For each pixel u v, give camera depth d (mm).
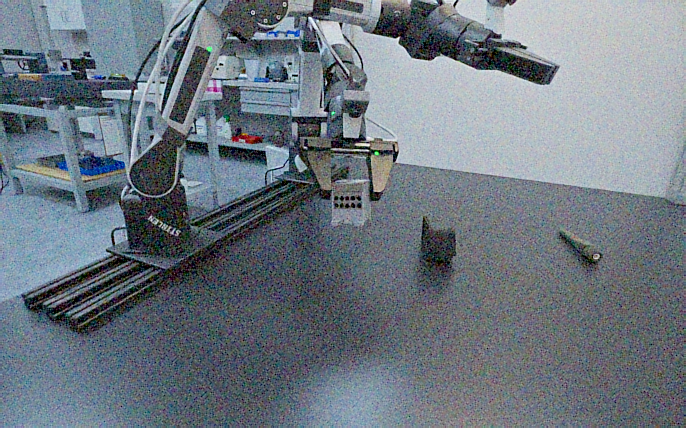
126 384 348
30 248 2045
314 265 576
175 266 532
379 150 523
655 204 932
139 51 4397
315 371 372
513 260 616
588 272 586
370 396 345
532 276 568
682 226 793
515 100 1065
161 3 4565
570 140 1040
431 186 1014
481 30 487
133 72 4196
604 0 915
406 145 1241
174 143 490
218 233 615
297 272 554
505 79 1059
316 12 503
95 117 4992
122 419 314
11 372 357
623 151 997
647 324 464
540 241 692
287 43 4016
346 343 412
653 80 925
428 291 518
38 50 5803
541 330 446
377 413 328
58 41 5609
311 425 315
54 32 5583
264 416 321
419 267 582
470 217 799
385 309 474
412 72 1158
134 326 426
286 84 3328
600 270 594
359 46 1201
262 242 646
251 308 466
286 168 3090
